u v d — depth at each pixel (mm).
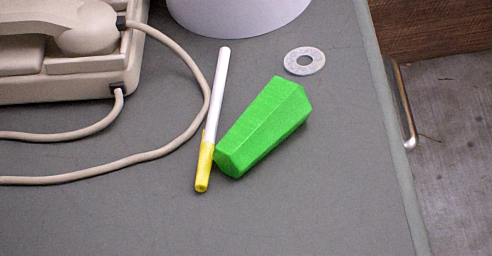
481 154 2017
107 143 1030
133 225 967
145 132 1033
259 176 986
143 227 965
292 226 948
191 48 1095
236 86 1057
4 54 1052
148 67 1085
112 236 962
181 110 1045
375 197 958
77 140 1036
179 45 1100
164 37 1054
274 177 984
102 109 1057
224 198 975
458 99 2105
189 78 1070
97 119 1050
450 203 1957
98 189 997
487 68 2146
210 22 1089
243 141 973
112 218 975
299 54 1071
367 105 1024
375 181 969
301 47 1077
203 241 949
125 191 992
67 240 965
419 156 2030
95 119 1050
